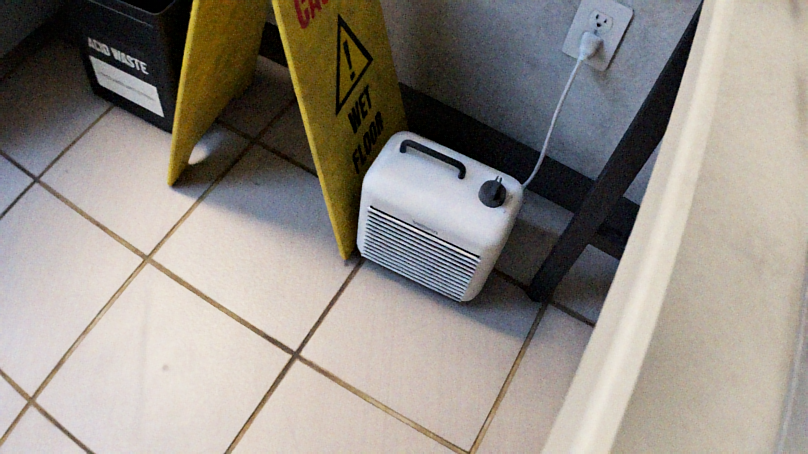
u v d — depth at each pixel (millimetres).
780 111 172
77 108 1090
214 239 977
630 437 110
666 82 566
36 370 813
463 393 891
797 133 168
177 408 822
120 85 1029
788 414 113
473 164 842
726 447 111
